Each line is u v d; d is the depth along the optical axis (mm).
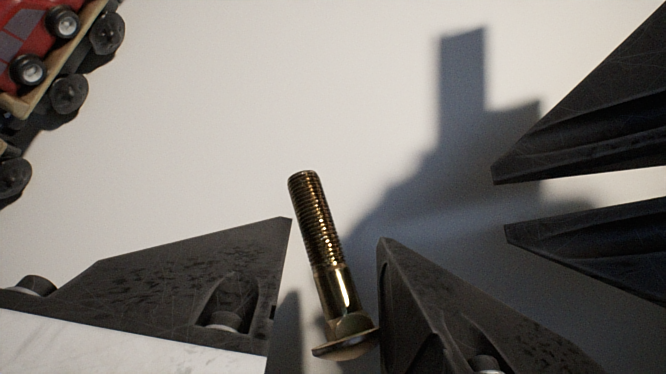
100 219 155
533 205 155
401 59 161
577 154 81
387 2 163
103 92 161
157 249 69
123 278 57
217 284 62
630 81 78
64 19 131
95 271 57
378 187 156
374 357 150
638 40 78
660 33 76
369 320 97
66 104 149
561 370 58
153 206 156
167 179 157
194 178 157
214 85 160
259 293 62
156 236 155
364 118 159
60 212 156
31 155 158
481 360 56
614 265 73
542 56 161
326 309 99
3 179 142
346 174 157
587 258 76
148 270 61
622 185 155
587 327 150
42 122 160
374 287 152
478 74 160
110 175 157
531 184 156
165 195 156
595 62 160
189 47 162
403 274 85
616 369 148
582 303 151
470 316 71
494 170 90
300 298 152
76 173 157
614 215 75
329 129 158
